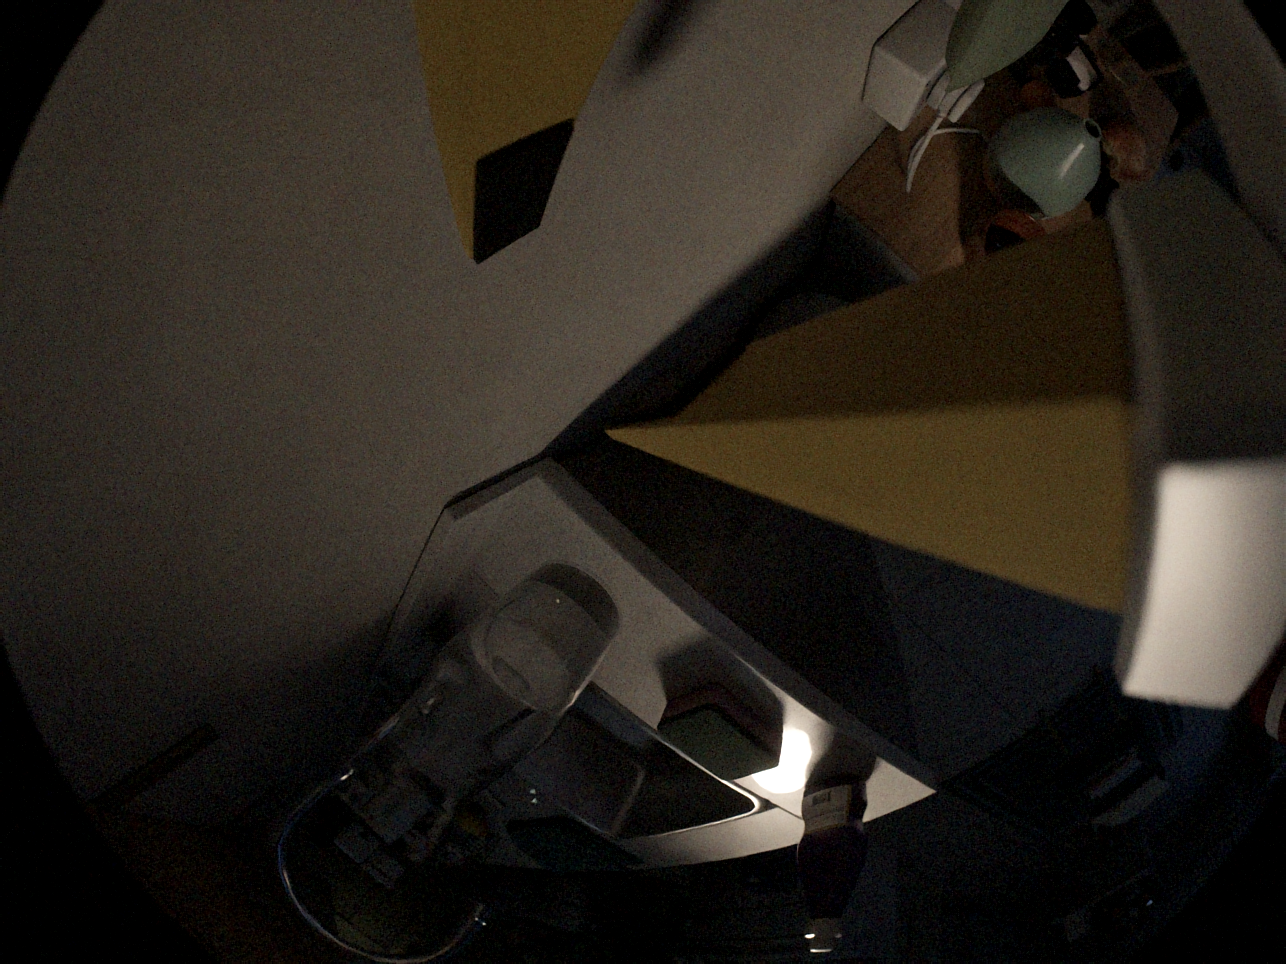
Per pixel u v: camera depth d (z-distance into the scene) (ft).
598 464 1.213
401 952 4.842
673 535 1.185
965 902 4.474
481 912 0.571
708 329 1.663
